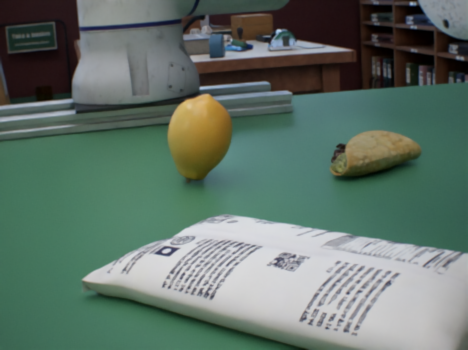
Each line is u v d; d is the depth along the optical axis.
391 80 4.340
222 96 1.101
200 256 0.443
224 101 1.079
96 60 1.045
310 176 0.730
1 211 0.669
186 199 0.675
